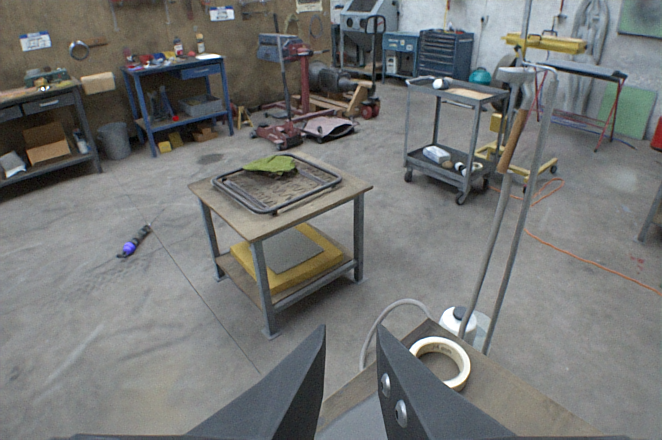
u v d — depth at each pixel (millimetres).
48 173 3466
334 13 7467
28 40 3009
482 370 590
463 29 5534
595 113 4547
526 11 2565
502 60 4645
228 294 2020
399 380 84
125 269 2193
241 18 4361
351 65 6885
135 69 3328
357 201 1847
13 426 1283
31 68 3115
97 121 3714
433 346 619
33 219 2700
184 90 4238
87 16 3279
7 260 2240
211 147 3943
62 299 1948
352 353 1684
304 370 89
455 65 5348
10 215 2755
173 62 3643
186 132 4400
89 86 3410
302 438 85
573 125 4583
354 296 2007
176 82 4139
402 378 85
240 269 1974
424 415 70
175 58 3846
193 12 3960
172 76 3841
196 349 1693
